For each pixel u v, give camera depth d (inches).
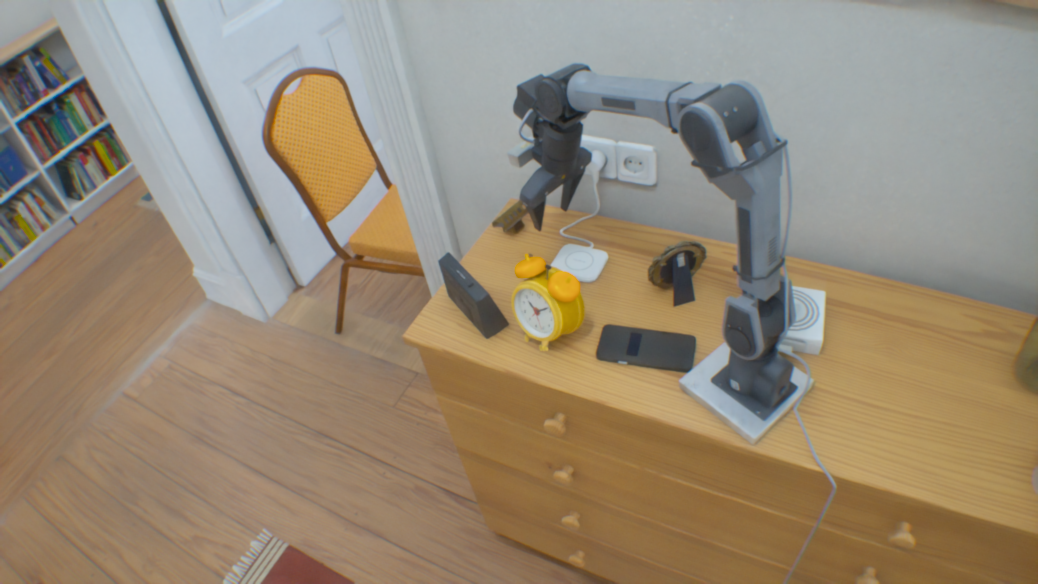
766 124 26.86
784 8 33.11
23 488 79.19
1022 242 34.62
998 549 29.86
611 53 40.36
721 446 34.49
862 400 34.28
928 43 30.33
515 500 55.37
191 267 109.54
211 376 89.83
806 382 34.97
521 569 64.09
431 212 59.24
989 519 28.02
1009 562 30.11
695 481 39.28
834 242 41.88
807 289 39.06
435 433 77.73
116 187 134.34
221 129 87.47
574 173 41.31
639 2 37.02
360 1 45.79
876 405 33.89
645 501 44.23
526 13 41.17
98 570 69.14
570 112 36.63
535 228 44.38
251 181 86.44
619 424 38.78
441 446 76.27
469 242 60.90
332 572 66.17
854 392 34.74
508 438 47.32
